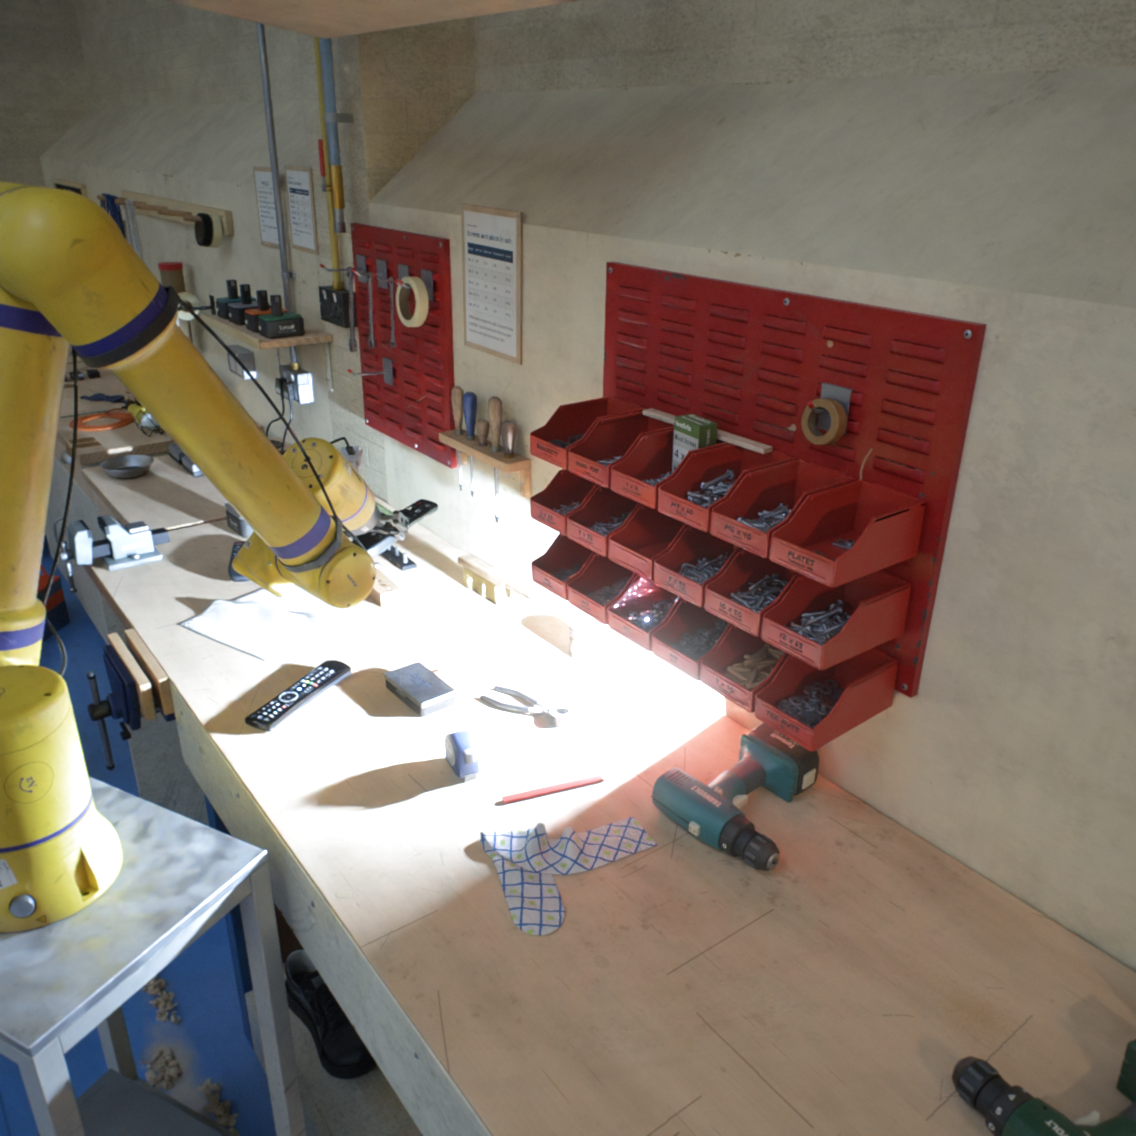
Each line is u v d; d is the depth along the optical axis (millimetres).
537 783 1487
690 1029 1082
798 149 1491
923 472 1227
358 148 2269
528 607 2038
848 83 1529
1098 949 1198
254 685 1737
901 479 1258
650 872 1311
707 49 1751
